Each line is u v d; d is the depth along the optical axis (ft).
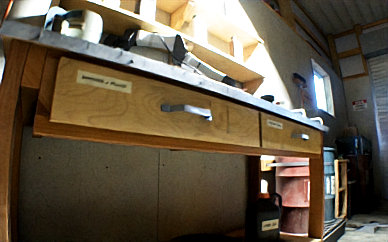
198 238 3.473
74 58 1.397
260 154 2.597
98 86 1.436
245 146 2.423
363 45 11.691
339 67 14.207
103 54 1.428
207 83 2.017
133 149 3.615
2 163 1.053
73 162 2.986
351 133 10.619
